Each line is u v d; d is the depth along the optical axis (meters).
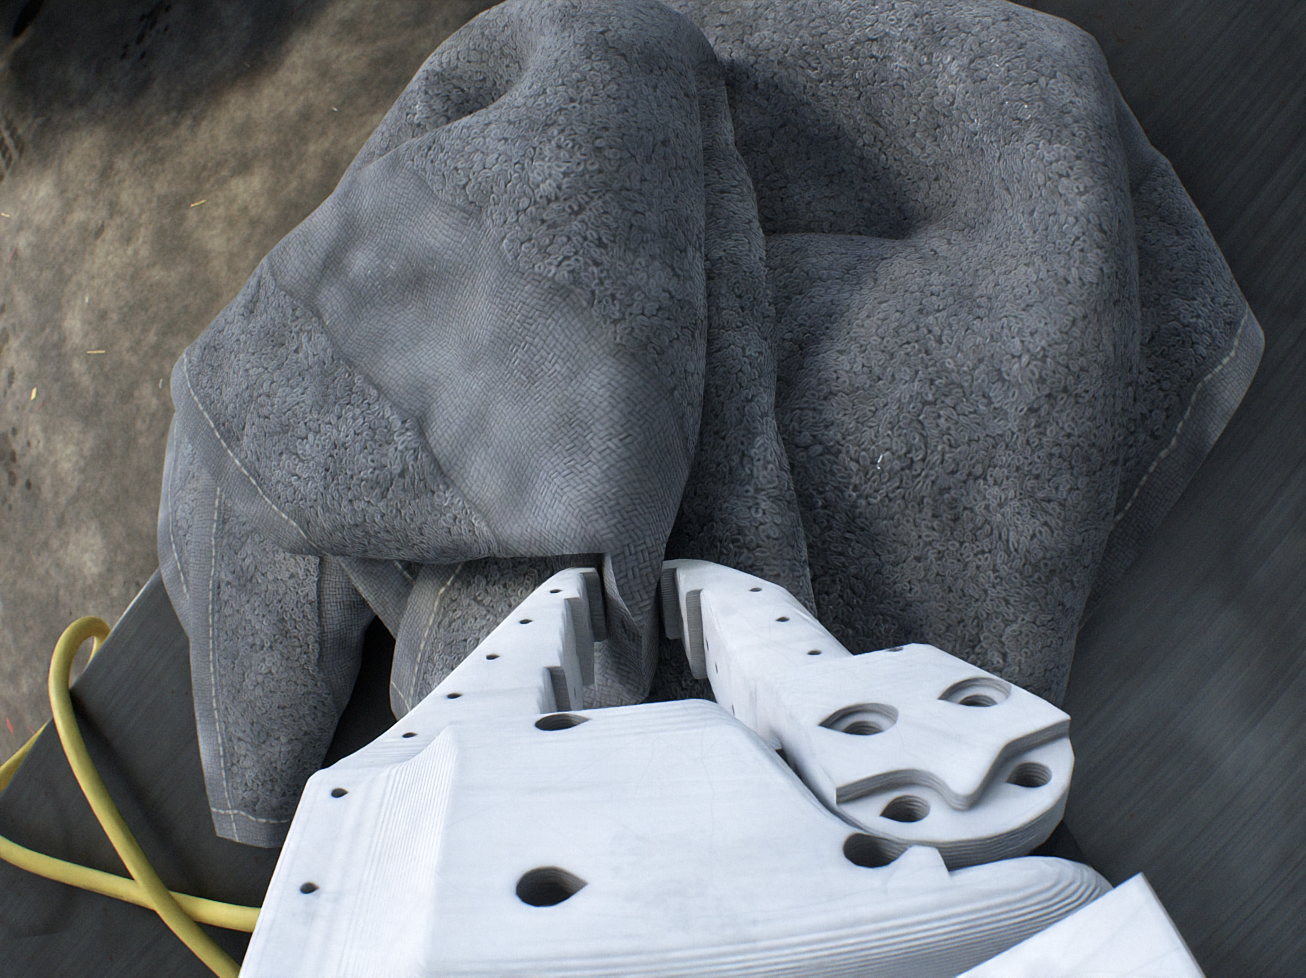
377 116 1.283
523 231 0.147
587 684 0.136
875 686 0.078
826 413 0.159
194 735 0.221
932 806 0.063
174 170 1.366
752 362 0.157
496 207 0.150
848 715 0.075
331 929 0.063
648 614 0.141
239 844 0.215
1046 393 0.146
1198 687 0.173
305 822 0.075
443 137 0.156
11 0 1.597
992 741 0.067
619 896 0.056
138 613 0.229
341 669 0.200
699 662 0.134
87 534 1.320
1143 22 0.190
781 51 0.187
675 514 0.147
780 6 0.186
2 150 1.507
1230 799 0.167
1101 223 0.145
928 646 0.087
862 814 0.063
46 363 1.387
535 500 0.143
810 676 0.083
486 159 0.151
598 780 0.067
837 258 0.174
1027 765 0.066
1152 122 0.187
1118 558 0.166
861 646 0.161
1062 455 0.146
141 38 1.439
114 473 1.319
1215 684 0.172
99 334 1.361
